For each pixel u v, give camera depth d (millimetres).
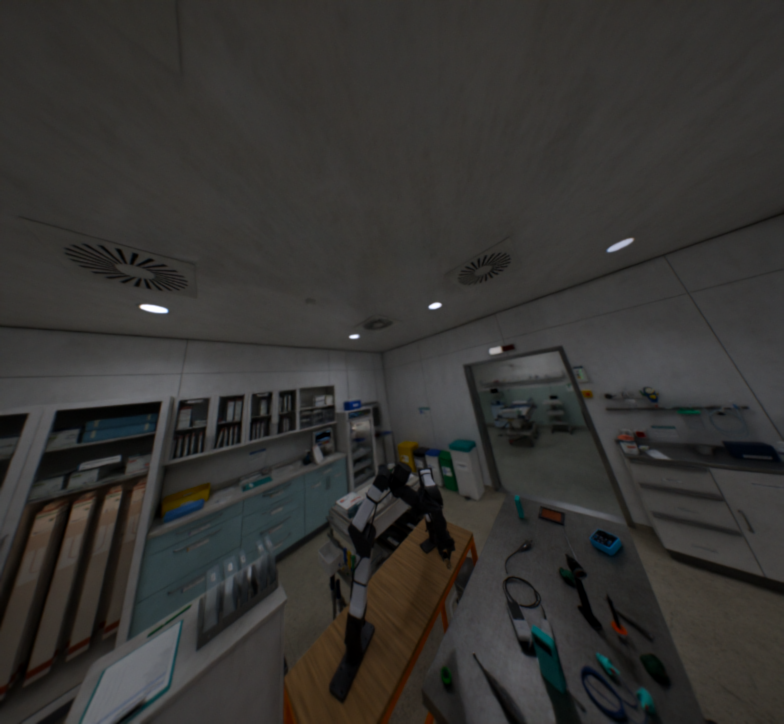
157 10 479
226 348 2822
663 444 1908
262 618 859
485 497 2840
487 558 996
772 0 588
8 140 659
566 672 592
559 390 5598
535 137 853
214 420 2256
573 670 594
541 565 924
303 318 2403
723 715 927
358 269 1597
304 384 3500
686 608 1327
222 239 1148
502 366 6753
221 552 1880
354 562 1268
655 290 2048
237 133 716
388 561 1033
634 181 1135
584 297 2442
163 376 2304
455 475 3057
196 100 628
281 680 851
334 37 551
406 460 3835
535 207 1223
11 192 798
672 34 626
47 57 523
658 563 1635
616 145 930
